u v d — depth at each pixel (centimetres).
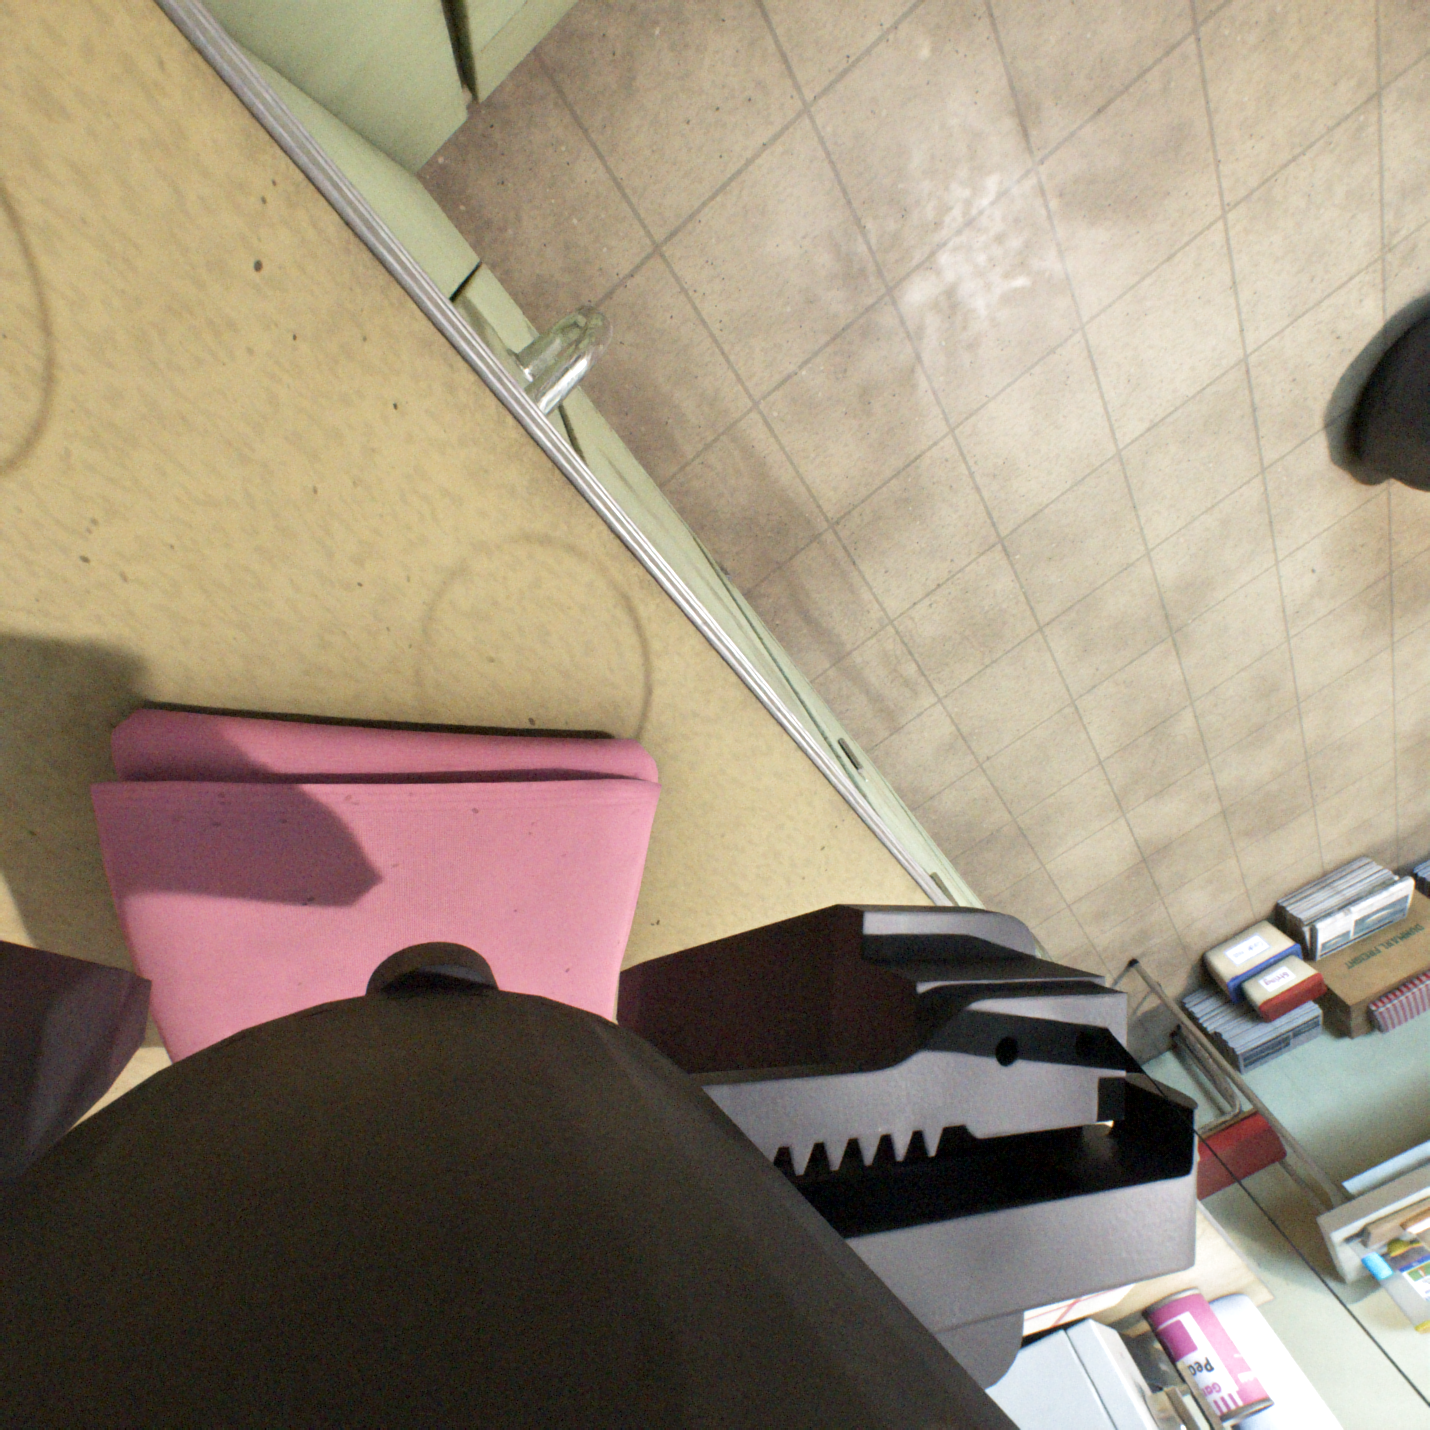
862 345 101.3
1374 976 216.0
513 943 20.4
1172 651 149.7
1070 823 175.1
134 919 17.0
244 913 17.5
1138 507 127.4
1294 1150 175.5
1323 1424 82.7
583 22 76.3
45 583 15.5
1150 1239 7.7
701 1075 6.8
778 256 92.7
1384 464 127.0
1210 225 102.8
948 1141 8.2
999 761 156.7
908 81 85.5
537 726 20.4
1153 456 122.2
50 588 15.6
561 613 18.6
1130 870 192.8
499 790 17.8
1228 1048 234.5
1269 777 183.2
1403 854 222.7
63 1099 9.8
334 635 17.6
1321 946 216.4
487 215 83.6
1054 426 114.9
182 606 16.4
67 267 12.7
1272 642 155.0
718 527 111.7
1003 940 9.7
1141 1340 97.7
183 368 13.9
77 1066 10.0
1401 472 126.5
